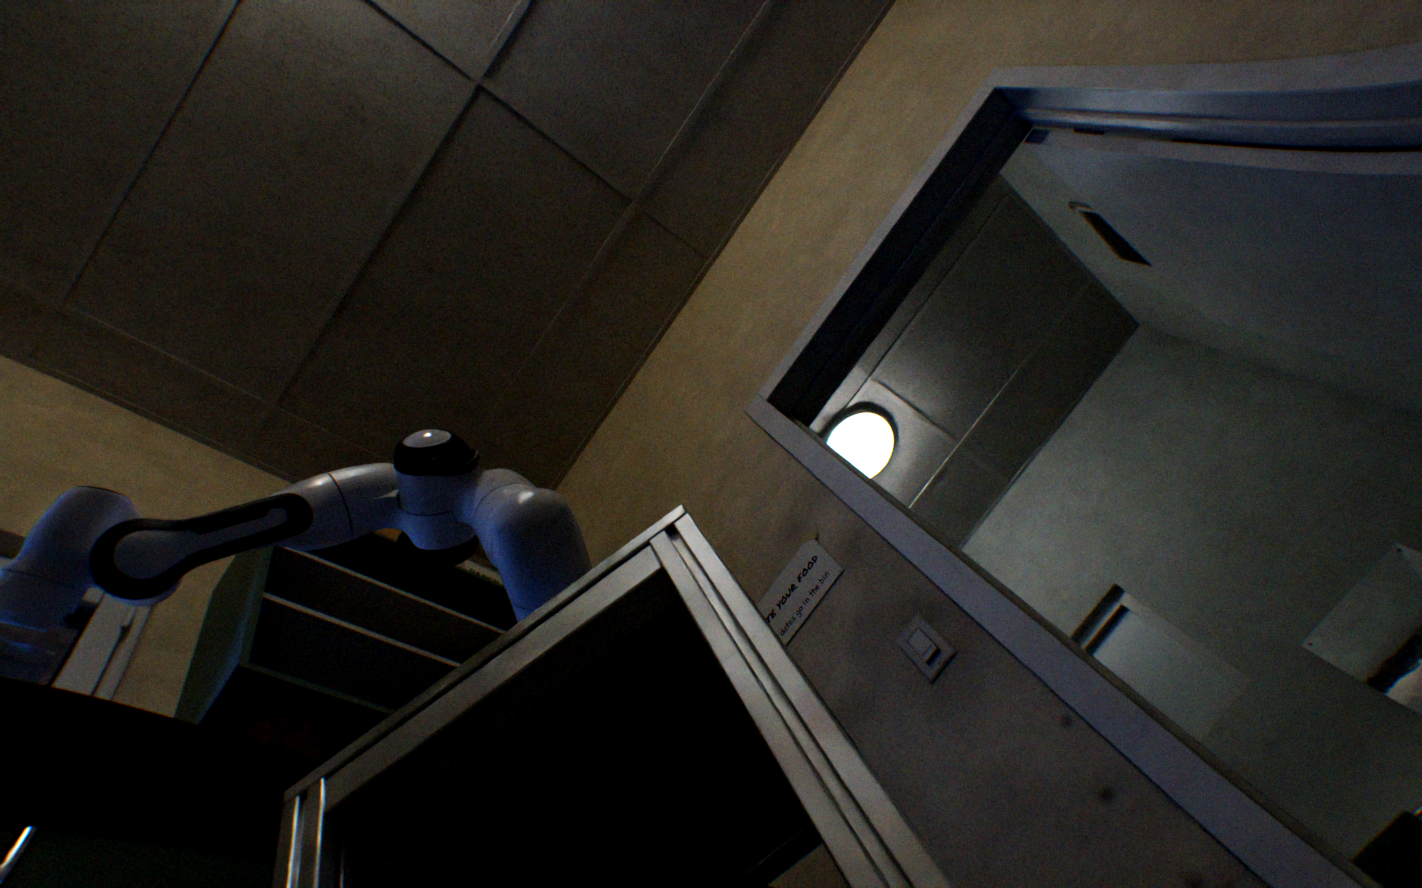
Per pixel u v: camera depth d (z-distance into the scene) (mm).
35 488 1928
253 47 2242
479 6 2385
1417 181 1380
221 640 1593
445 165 2513
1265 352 3042
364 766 632
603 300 2833
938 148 2144
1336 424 2877
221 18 2193
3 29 2089
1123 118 1811
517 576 987
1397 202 1456
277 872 587
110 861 688
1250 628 2781
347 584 1865
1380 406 2805
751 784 811
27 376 2303
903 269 2183
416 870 679
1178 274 2405
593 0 2477
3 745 711
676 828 799
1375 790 2380
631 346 2930
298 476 2719
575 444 3003
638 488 2551
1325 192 1536
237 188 2355
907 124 2344
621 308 2865
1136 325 3688
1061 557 3450
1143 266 3029
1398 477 2673
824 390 2259
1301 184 1555
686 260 2878
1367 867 2269
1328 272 1828
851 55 2797
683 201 2796
